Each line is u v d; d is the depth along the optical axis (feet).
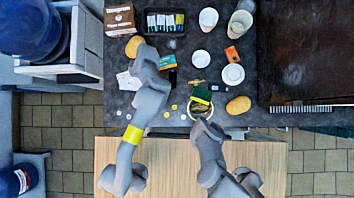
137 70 2.280
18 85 4.193
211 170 1.548
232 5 3.063
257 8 2.907
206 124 2.092
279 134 5.849
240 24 2.876
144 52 2.340
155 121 3.096
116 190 1.667
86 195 6.143
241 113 3.023
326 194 5.724
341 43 1.269
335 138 5.744
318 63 1.530
